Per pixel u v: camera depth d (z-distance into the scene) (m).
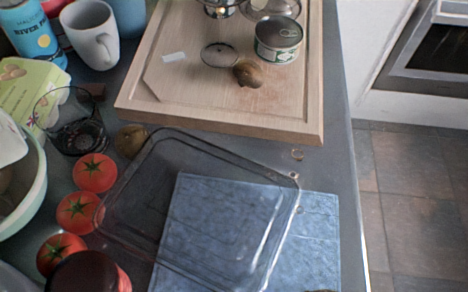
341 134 0.584
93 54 0.584
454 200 1.547
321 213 0.500
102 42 0.543
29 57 0.562
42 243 0.459
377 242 1.421
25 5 0.503
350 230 0.492
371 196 1.534
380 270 1.360
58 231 0.469
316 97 0.582
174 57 0.615
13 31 0.518
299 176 0.535
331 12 0.765
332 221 0.494
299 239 0.477
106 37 0.544
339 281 0.450
